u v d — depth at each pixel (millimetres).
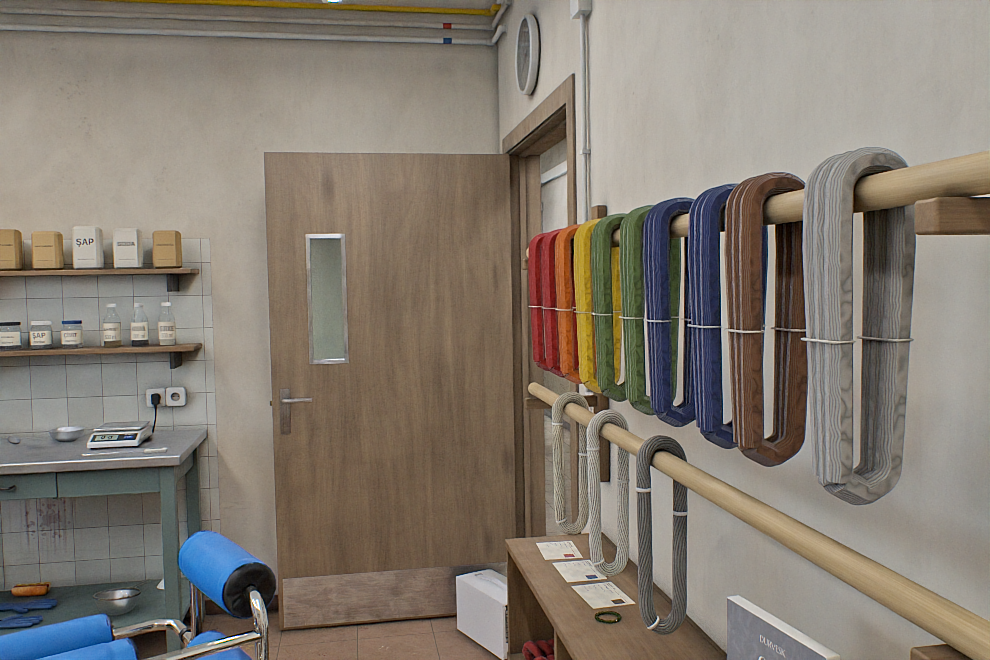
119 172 3785
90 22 3731
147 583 3815
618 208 2303
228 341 3905
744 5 1549
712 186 1707
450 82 4018
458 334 3805
